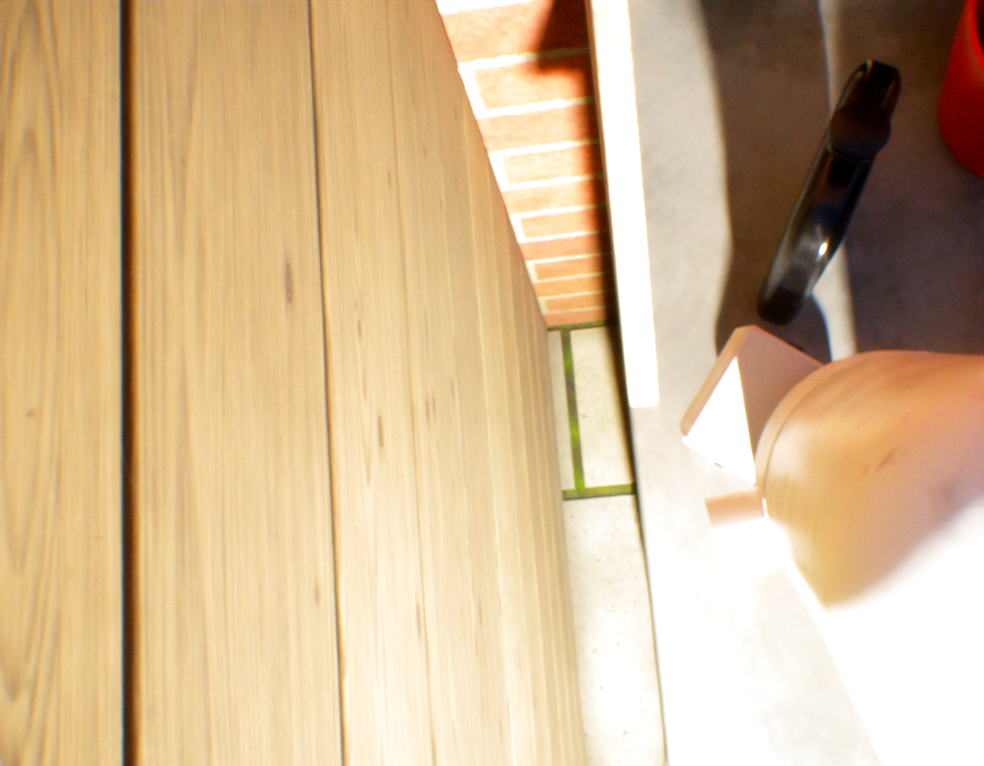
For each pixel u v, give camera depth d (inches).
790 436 9.44
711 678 19.29
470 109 29.53
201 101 8.80
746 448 11.88
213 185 8.88
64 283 6.26
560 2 25.33
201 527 7.90
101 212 6.82
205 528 7.97
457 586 19.08
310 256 11.63
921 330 19.99
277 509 9.66
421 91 20.88
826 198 15.52
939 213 20.38
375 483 13.58
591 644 53.28
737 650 19.32
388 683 13.18
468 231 26.15
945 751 6.28
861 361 9.99
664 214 21.15
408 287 17.29
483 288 28.14
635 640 53.02
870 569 6.25
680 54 21.78
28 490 5.66
